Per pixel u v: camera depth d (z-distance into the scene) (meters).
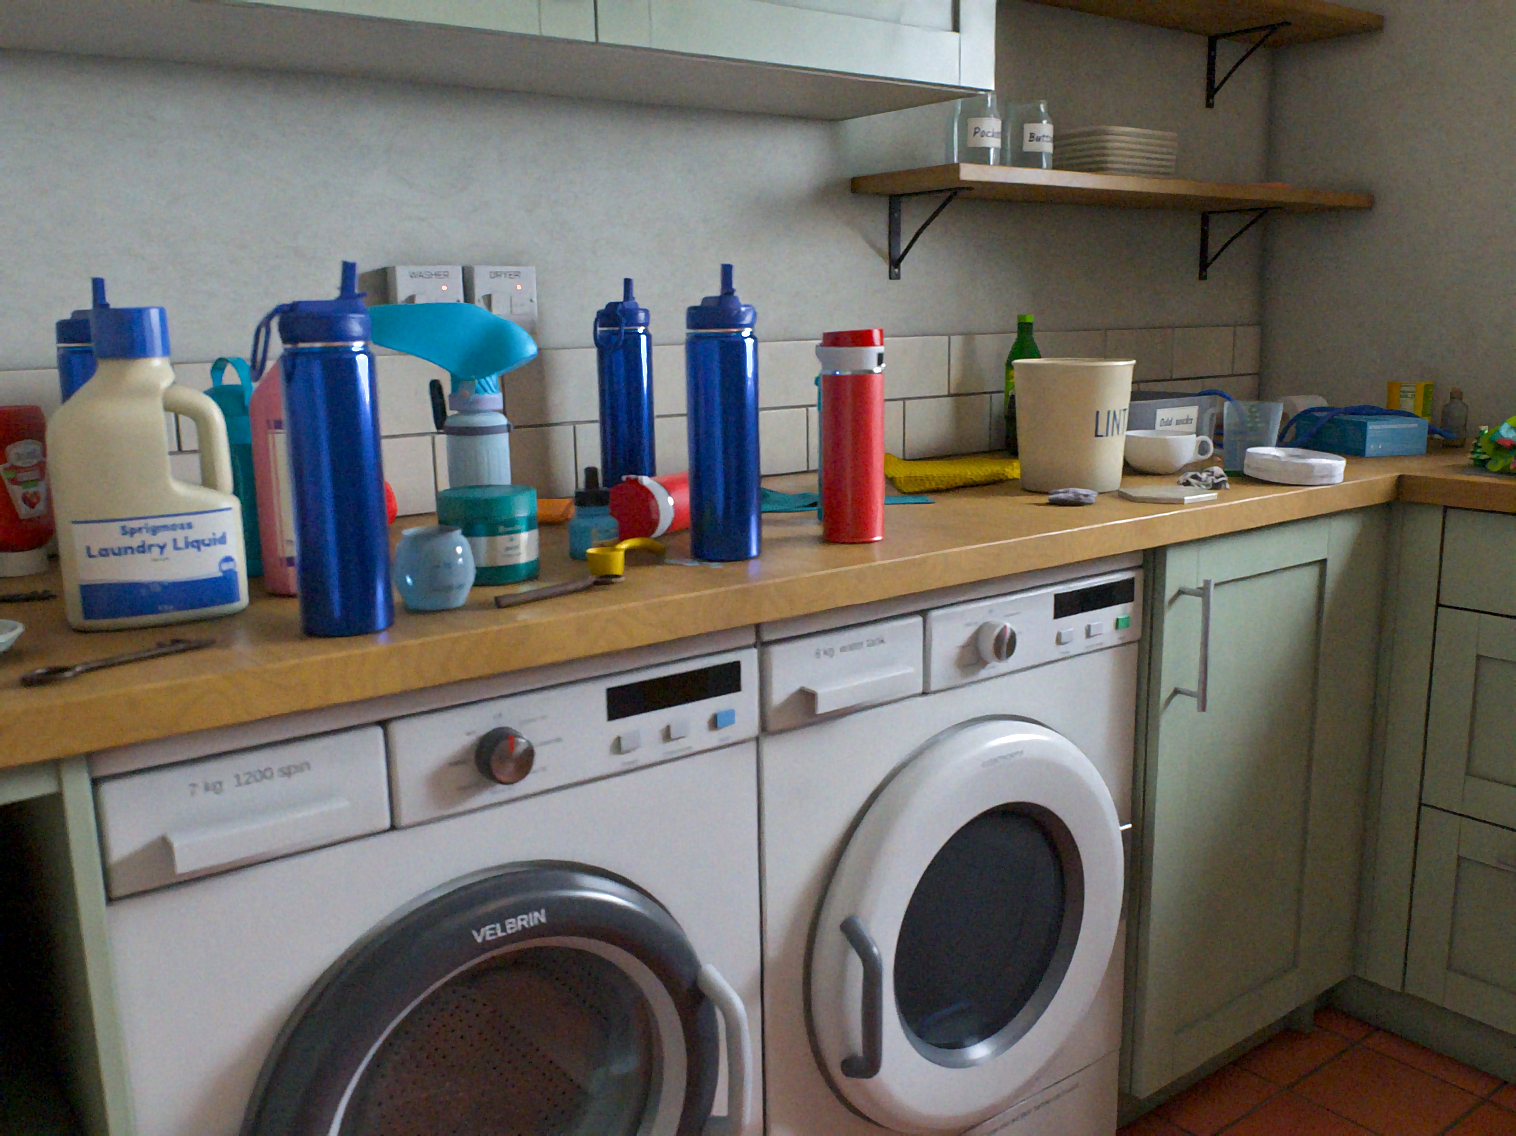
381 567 1.040
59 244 1.372
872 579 1.297
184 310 1.456
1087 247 2.342
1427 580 1.901
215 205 1.459
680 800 1.257
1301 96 2.555
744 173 1.878
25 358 1.368
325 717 1.029
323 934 1.058
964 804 1.438
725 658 1.257
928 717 1.446
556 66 1.492
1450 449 2.184
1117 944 1.726
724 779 1.285
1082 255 2.337
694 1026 1.250
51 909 1.031
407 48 1.373
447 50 1.388
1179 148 2.457
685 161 1.817
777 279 1.941
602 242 1.758
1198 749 1.730
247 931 1.020
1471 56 2.295
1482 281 2.333
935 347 2.140
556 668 1.149
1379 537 1.926
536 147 1.681
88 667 0.937
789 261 1.949
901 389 2.108
